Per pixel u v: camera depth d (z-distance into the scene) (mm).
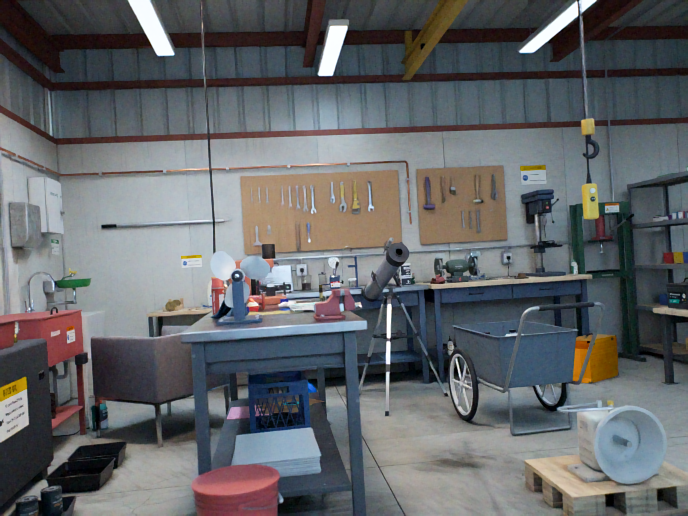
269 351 2545
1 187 4596
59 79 6045
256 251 6135
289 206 6154
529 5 5876
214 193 6117
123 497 3205
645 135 6659
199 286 6090
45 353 3664
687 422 3950
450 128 6410
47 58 5557
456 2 4498
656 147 6673
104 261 5987
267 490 2196
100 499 3196
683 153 6708
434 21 5196
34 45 5234
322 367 4437
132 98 6104
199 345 2498
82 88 6001
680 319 5103
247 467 2407
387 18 5952
